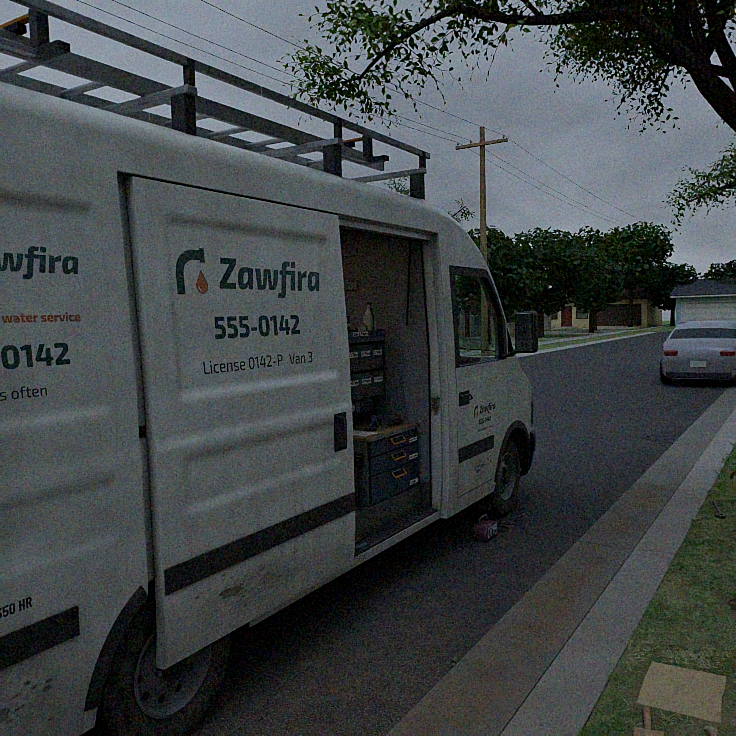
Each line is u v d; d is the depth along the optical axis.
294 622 4.057
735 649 3.604
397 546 5.344
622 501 6.441
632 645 3.636
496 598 4.324
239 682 3.402
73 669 2.378
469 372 5.123
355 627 3.971
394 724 3.020
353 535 3.840
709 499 6.398
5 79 2.922
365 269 5.124
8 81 2.933
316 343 3.557
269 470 3.235
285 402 3.325
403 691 3.283
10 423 2.183
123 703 2.660
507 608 4.174
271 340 3.261
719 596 4.270
